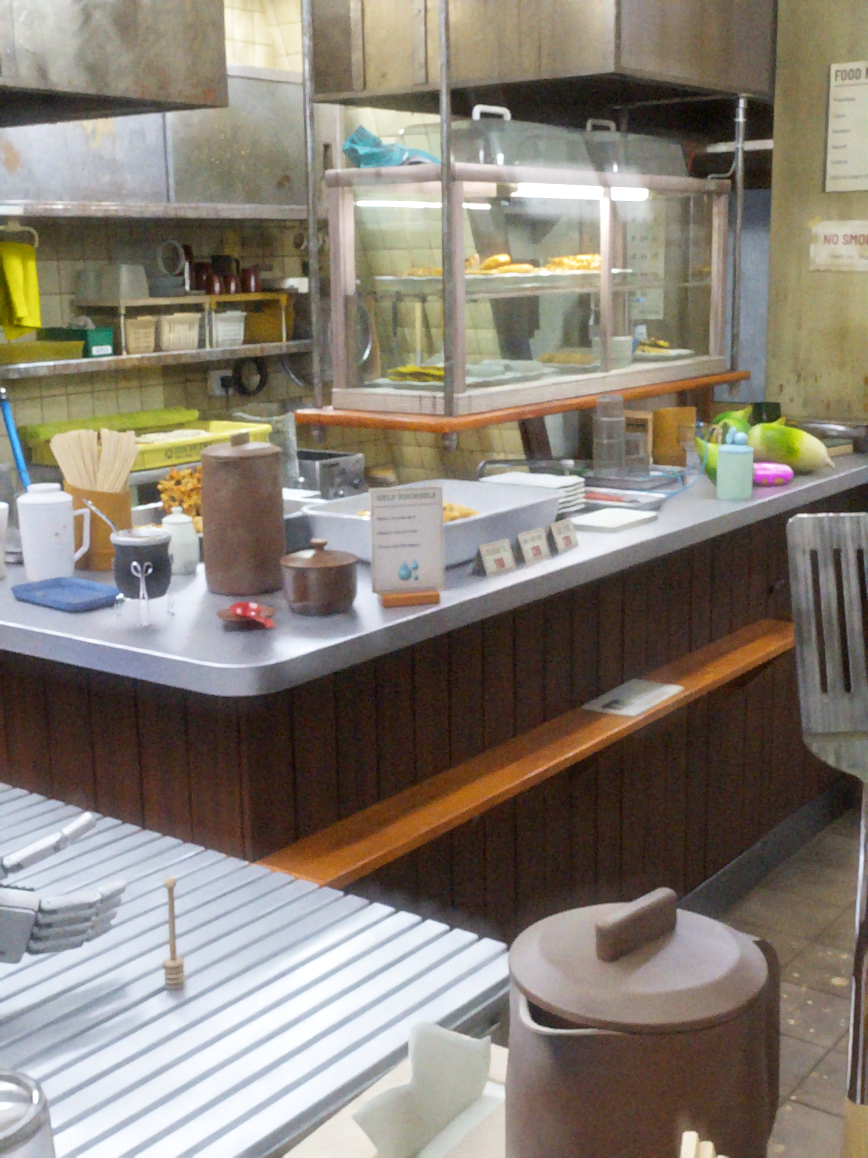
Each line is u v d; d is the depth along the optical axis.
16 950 1.398
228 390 5.040
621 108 3.800
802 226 3.739
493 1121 0.830
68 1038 1.350
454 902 2.443
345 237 2.925
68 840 1.358
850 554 0.678
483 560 2.276
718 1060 0.638
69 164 4.074
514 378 3.070
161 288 4.513
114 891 1.422
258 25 5.037
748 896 3.411
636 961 0.660
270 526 2.168
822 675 3.649
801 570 0.676
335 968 1.469
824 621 0.673
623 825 2.891
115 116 3.319
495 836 2.521
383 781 2.249
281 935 1.540
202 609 2.093
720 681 2.878
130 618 2.047
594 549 2.465
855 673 0.669
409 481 5.905
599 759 2.651
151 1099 1.244
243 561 2.160
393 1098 0.786
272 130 4.658
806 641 0.671
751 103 5.142
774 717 3.436
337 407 2.989
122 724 2.137
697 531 2.704
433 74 3.371
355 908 1.602
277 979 1.458
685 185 3.433
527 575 2.276
